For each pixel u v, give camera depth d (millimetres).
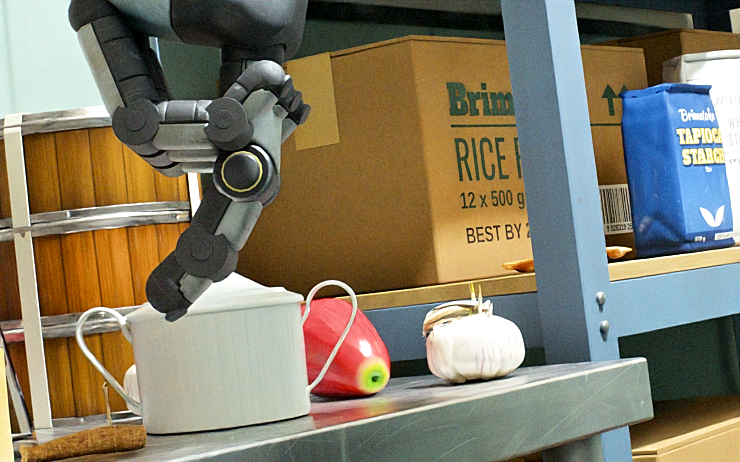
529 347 1237
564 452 1064
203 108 812
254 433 863
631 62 1660
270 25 831
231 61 846
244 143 824
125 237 1112
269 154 837
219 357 912
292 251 1470
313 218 1456
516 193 1477
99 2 825
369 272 1420
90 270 1100
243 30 827
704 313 1348
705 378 2232
